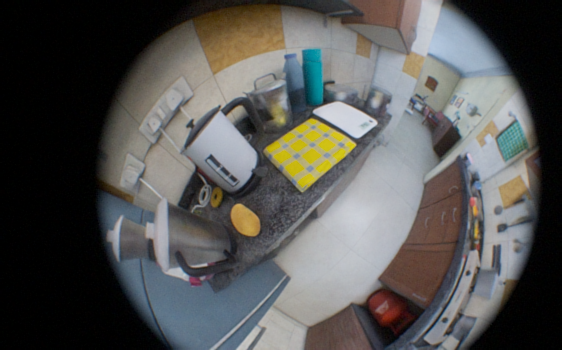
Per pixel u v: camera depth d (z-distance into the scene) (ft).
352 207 3.455
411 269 1.390
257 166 0.899
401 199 3.459
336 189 1.886
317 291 2.264
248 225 0.613
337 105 1.319
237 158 0.639
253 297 0.808
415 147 4.649
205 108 0.498
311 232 3.173
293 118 1.280
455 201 1.125
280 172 0.948
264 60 0.572
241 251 0.651
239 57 0.326
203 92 0.337
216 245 0.415
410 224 3.008
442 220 1.351
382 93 0.948
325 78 1.462
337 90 1.273
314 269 2.655
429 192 2.840
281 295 2.115
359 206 3.457
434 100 4.616
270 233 0.738
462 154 1.085
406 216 3.164
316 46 0.701
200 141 0.316
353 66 1.480
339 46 0.814
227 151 0.534
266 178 0.929
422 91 5.262
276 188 0.888
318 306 1.922
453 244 0.600
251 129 1.254
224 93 0.579
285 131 1.171
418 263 1.326
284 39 0.398
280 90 0.738
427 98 5.381
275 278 1.857
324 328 1.010
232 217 0.620
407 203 3.370
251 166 0.807
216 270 0.230
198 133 0.279
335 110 1.252
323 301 2.041
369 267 2.554
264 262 2.012
